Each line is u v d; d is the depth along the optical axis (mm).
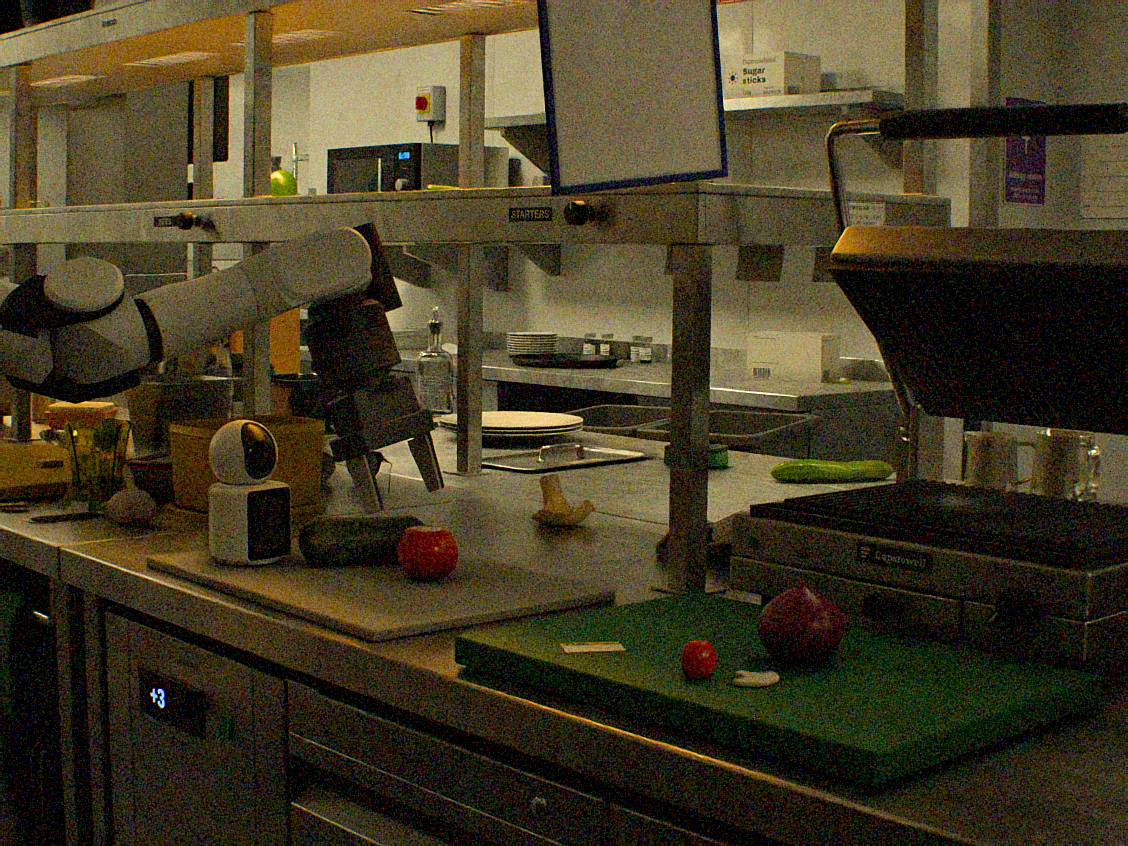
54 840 2623
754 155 4975
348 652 1508
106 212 2678
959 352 1652
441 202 2005
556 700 1328
